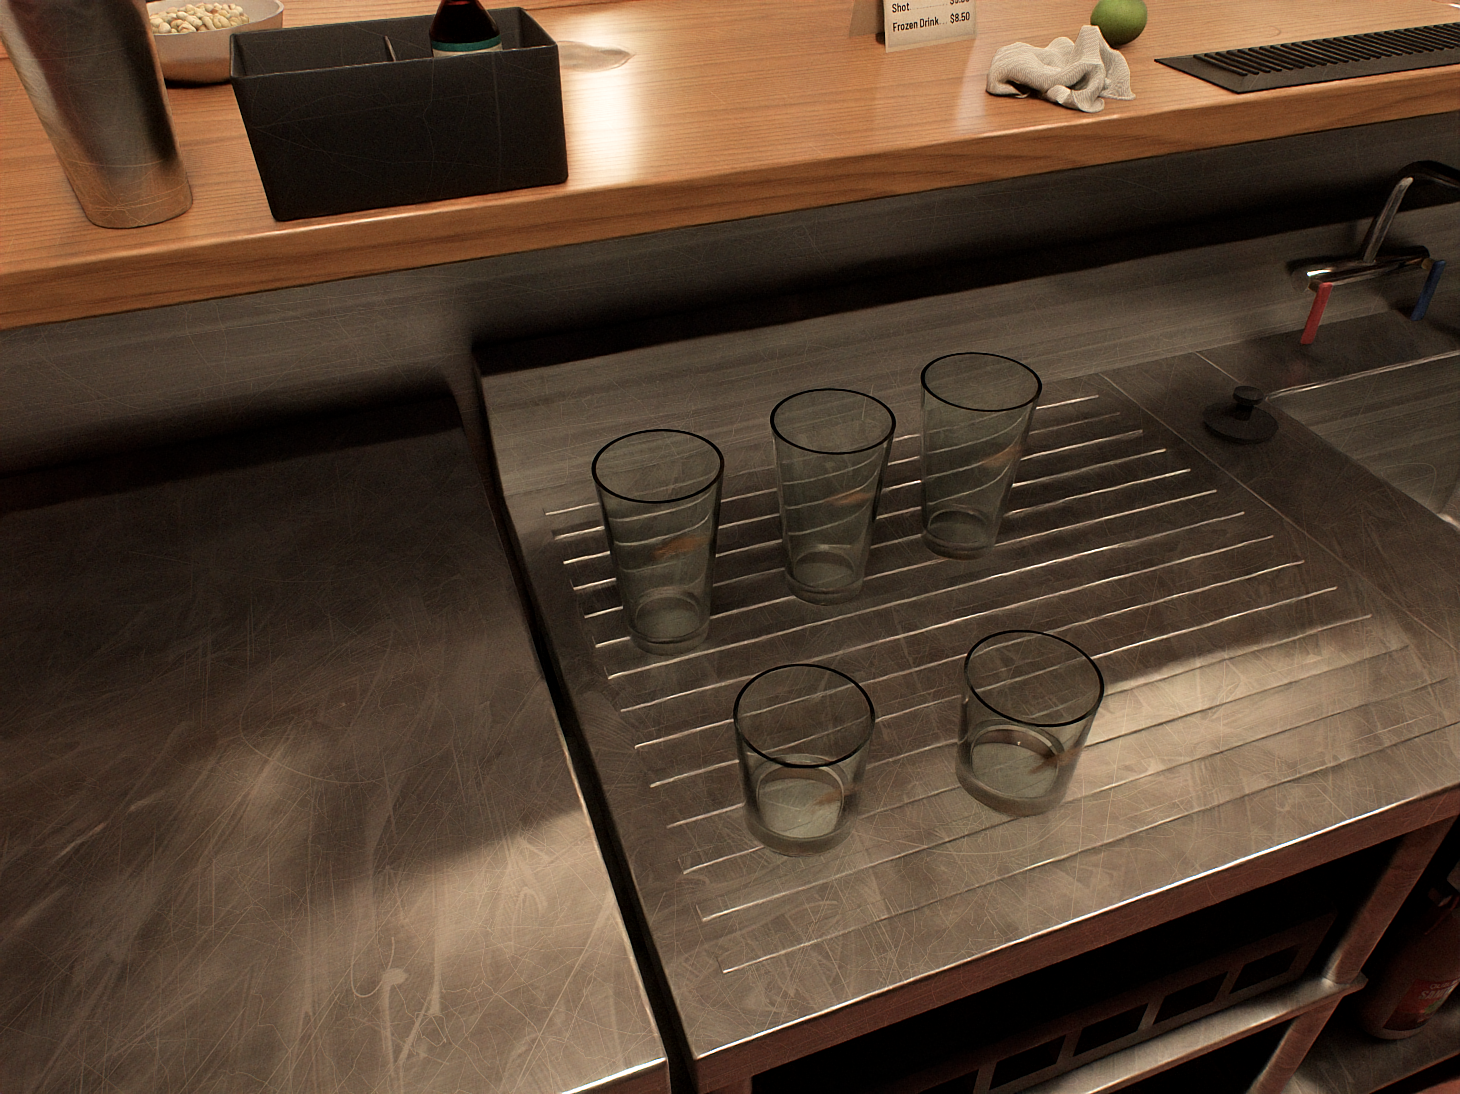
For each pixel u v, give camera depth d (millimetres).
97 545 781
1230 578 856
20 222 708
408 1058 484
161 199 696
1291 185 1134
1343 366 1124
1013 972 632
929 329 1016
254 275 702
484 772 612
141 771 616
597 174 766
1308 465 983
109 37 630
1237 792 691
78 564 764
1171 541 898
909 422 1049
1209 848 662
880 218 988
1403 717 743
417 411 921
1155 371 1121
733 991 593
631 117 867
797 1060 877
